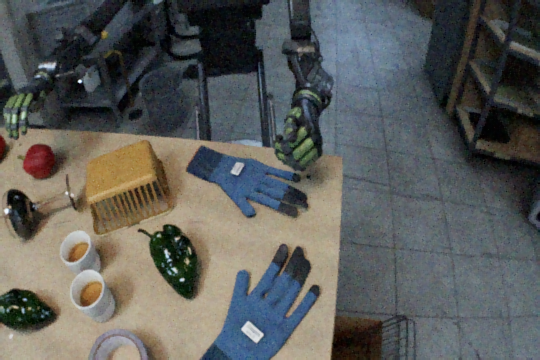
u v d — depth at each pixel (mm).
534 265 1383
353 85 2457
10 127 537
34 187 687
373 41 2982
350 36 3040
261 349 452
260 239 585
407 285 1419
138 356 453
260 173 671
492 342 1172
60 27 1726
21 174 720
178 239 518
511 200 1688
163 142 759
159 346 465
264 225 604
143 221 612
